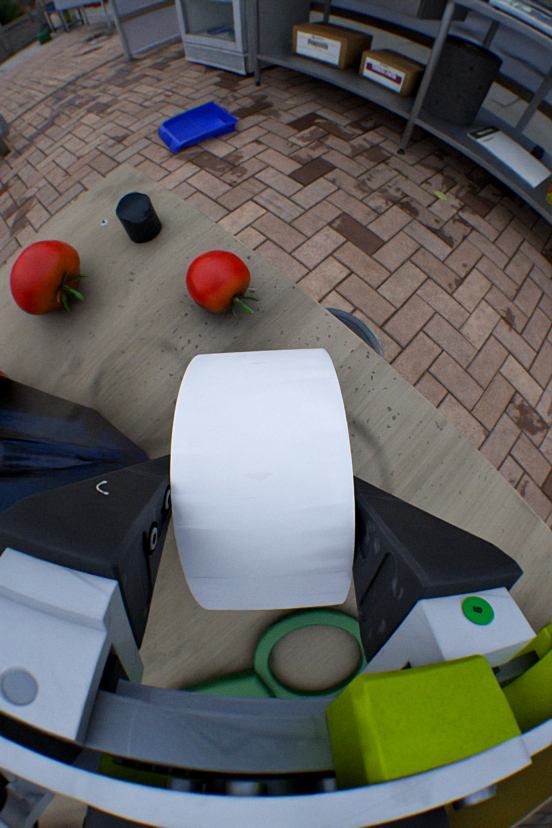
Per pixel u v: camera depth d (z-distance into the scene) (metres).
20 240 1.181
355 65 1.200
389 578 0.063
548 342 1.111
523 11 0.377
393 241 1.184
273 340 0.204
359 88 1.136
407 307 1.117
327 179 1.259
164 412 0.192
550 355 1.098
